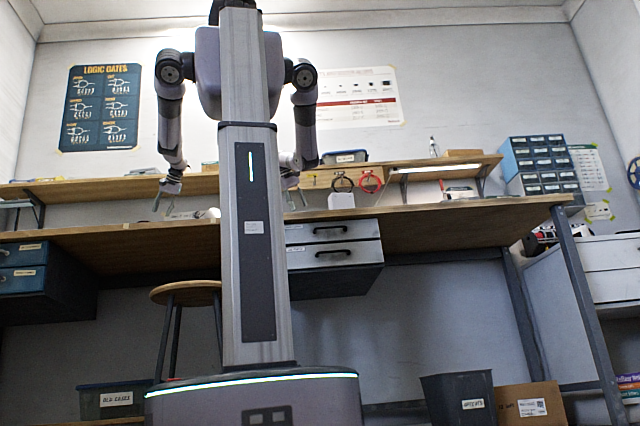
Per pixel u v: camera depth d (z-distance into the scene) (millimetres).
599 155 2682
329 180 2296
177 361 2151
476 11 2973
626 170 2655
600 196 2583
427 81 2813
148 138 2573
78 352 2143
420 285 2343
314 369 992
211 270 2245
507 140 2530
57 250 1788
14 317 1932
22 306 1781
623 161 2675
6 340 2144
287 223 1804
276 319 1081
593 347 1703
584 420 1953
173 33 2837
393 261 2309
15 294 1658
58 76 2694
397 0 2849
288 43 2867
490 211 1894
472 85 2819
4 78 2408
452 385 1683
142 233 1764
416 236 2100
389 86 2786
